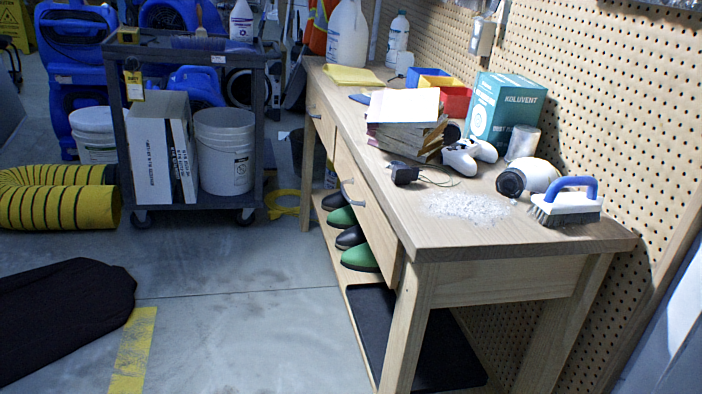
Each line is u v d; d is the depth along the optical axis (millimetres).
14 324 1639
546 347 1156
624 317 1009
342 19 1865
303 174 2282
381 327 1549
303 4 5339
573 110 1144
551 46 1218
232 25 2122
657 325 943
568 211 940
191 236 2253
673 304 908
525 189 1086
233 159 2204
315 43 3396
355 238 1891
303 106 3910
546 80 1239
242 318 1817
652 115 931
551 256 984
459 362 1455
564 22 1169
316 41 3389
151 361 1589
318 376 1618
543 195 971
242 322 1799
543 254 908
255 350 1686
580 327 1090
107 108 2595
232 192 2294
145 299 1844
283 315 1859
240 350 1677
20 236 2095
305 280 2066
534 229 930
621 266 1012
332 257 1868
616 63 1014
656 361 947
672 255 886
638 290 972
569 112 1158
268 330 1778
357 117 1407
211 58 1902
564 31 1169
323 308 1922
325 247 2309
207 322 1777
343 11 1869
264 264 2131
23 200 2035
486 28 1460
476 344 1619
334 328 1830
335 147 1524
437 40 1880
